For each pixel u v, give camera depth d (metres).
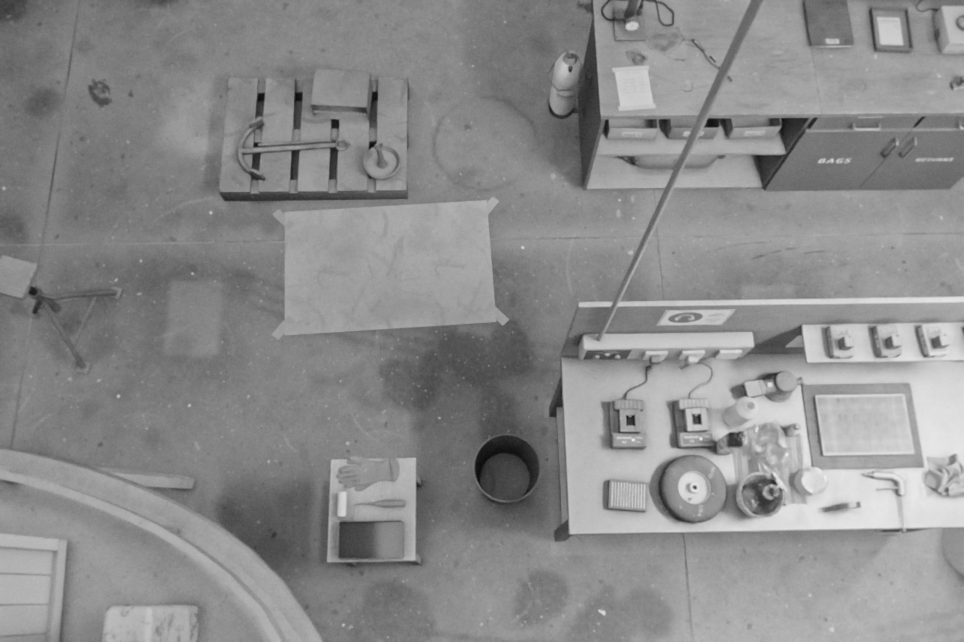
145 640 2.448
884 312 3.055
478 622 4.052
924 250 4.676
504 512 4.211
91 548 2.998
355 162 4.668
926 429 3.452
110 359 4.423
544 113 4.907
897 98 3.927
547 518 4.205
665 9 4.060
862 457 3.403
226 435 4.309
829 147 4.236
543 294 4.566
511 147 4.836
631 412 3.371
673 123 4.357
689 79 3.943
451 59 5.010
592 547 4.165
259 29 5.055
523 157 4.817
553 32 5.077
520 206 4.724
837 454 3.386
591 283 4.589
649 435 3.429
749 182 4.677
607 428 3.435
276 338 4.468
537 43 5.052
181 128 4.844
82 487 3.082
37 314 4.485
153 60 4.980
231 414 4.343
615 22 4.019
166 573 2.963
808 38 4.021
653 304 2.942
